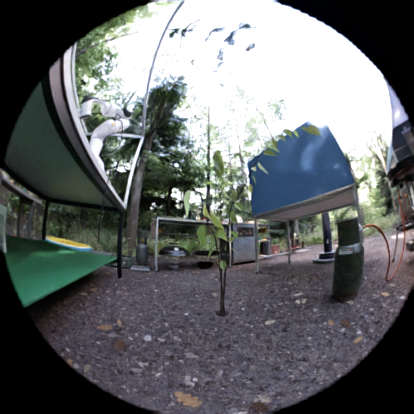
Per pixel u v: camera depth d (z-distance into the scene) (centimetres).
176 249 183.1
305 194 110.9
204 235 46.8
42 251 33.0
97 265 62.8
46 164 28.2
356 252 40.5
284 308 57.5
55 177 42.9
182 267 207.0
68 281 24.7
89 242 269.3
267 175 161.0
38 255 23.9
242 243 244.4
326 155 88.2
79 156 30.3
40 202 69.1
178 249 184.0
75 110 16.6
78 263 51.3
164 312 59.3
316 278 91.7
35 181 34.8
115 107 68.4
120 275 105.4
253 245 255.0
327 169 88.5
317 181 98.8
